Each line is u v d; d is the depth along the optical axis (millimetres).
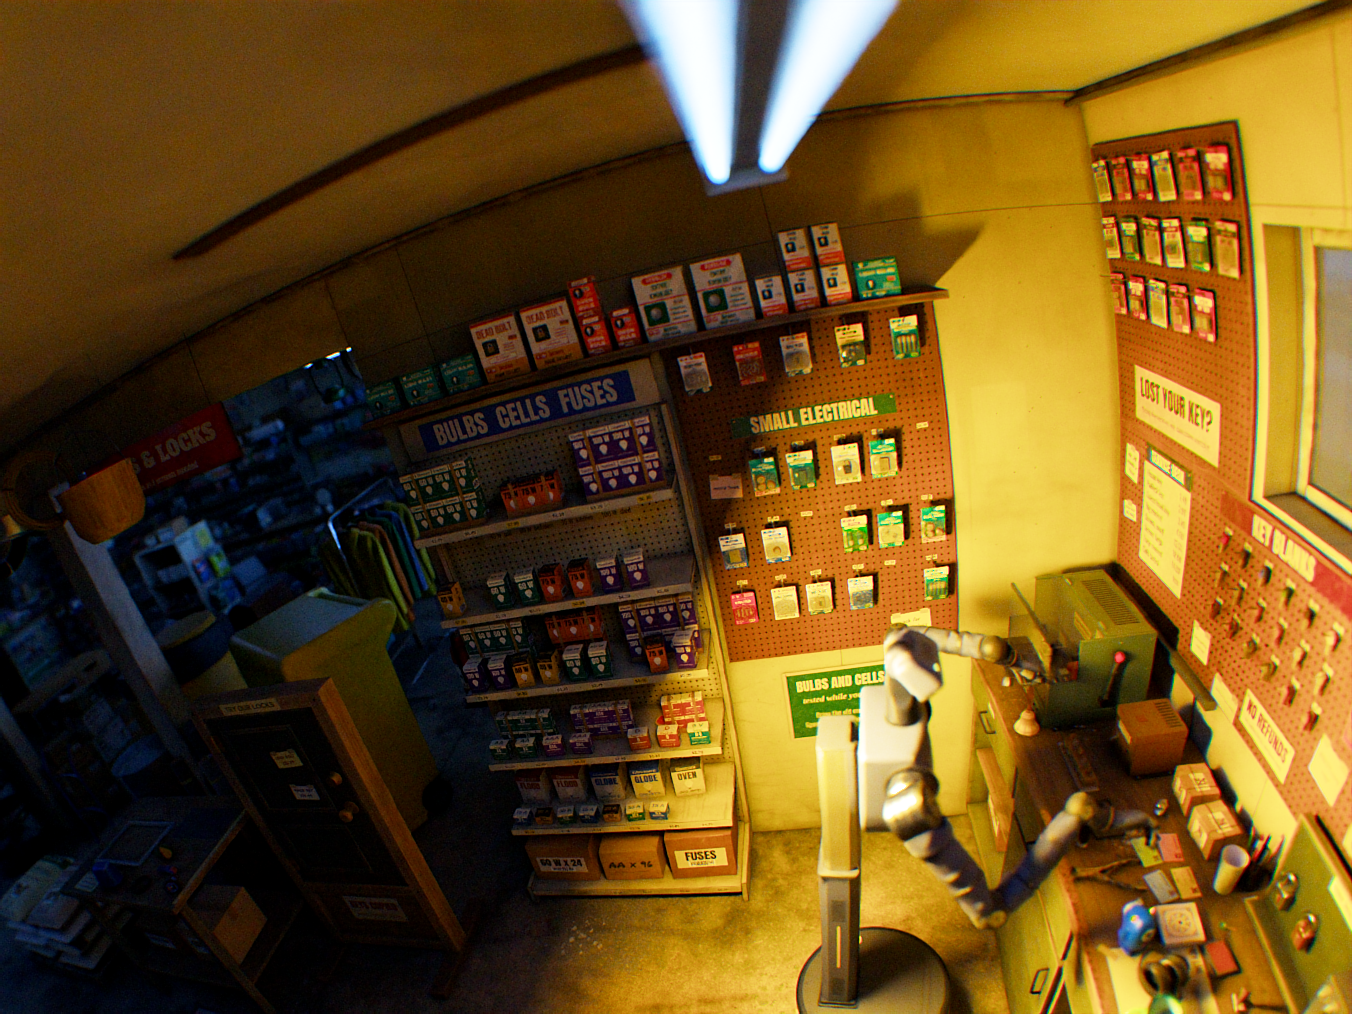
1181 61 753
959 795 2755
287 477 9629
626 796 3017
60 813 5255
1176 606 1581
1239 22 514
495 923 3233
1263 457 1029
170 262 1279
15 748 4938
